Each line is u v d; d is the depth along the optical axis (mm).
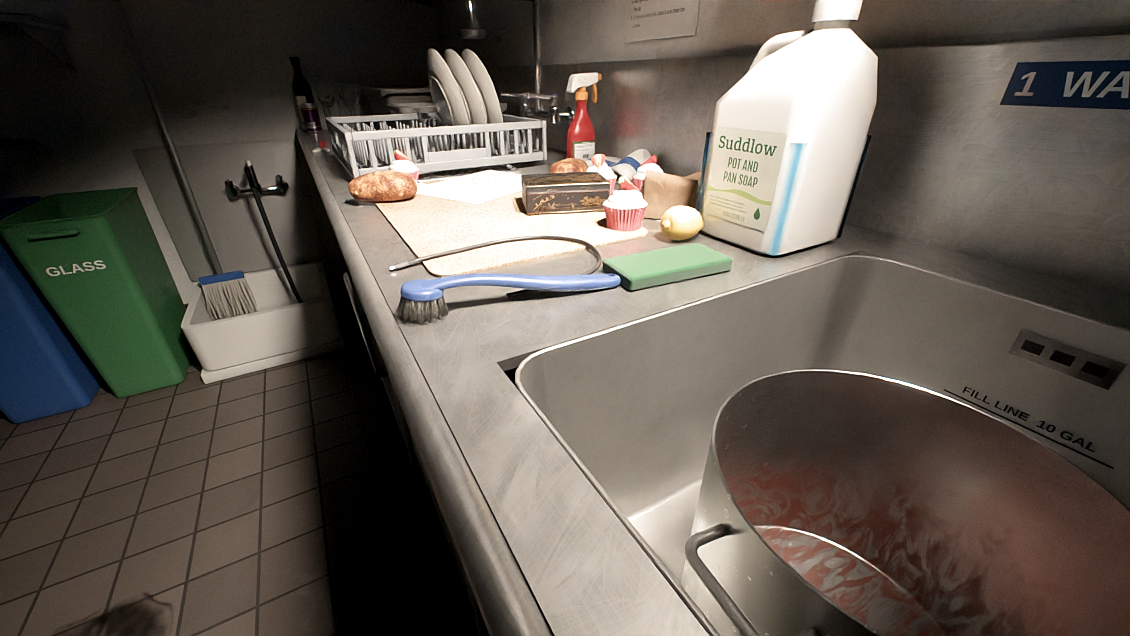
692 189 732
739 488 529
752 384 441
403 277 553
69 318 1584
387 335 414
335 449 1521
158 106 1781
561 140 1438
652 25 1018
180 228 2039
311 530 1250
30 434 1600
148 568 1157
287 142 2101
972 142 569
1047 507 362
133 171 1890
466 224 732
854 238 666
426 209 817
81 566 1164
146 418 1670
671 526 580
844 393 464
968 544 429
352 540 1222
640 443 538
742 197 603
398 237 691
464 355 397
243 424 1636
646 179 751
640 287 510
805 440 502
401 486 1381
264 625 1034
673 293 505
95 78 1727
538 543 237
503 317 459
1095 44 466
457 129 1075
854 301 631
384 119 1413
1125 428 439
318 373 1913
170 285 1990
